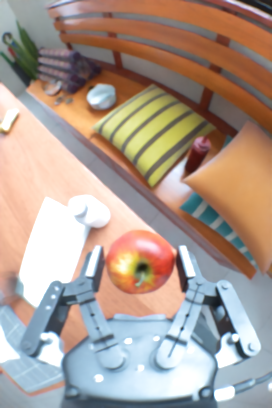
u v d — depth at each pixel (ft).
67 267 0.821
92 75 2.490
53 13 1.593
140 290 0.421
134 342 0.211
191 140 1.823
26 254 0.856
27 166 1.012
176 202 1.891
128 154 1.872
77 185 0.927
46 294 0.284
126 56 2.254
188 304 0.262
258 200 1.137
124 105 1.950
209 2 0.628
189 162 1.749
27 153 1.041
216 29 0.890
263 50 0.754
